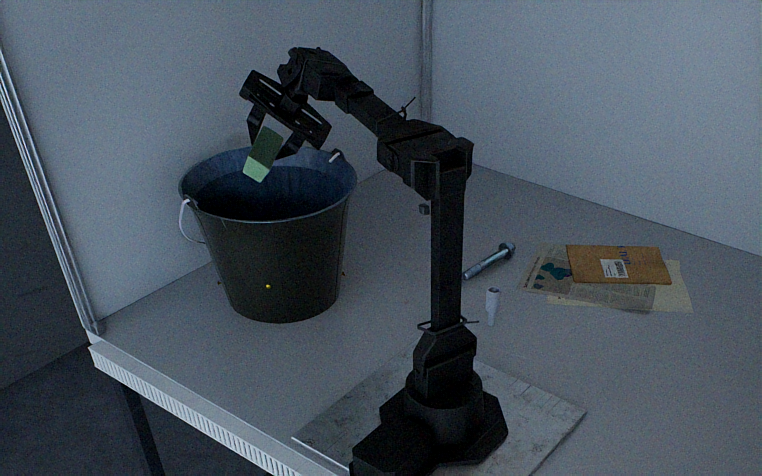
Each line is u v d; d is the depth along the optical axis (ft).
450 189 3.189
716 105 5.186
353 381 4.413
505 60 5.922
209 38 4.591
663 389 4.427
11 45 3.713
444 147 3.154
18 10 3.673
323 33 5.312
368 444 3.724
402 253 5.489
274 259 4.409
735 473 3.939
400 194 6.173
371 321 4.858
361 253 5.475
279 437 4.054
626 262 5.435
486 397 4.237
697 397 4.381
